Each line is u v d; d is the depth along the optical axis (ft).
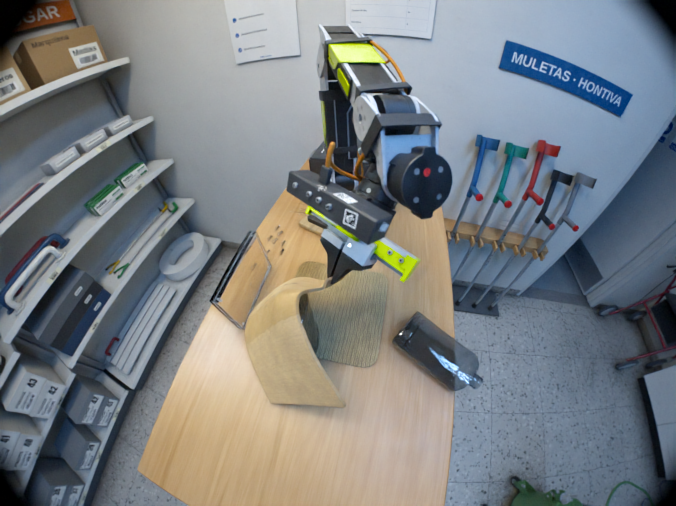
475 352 4.054
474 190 2.627
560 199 2.676
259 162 3.587
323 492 0.836
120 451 2.536
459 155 2.746
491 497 2.281
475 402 3.422
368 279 1.690
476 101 2.118
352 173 1.647
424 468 0.897
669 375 2.040
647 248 2.812
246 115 2.902
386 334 1.424
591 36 1.025
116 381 3.184
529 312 4.533
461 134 2.507
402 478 0.872
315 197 0.706
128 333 3.688
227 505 0.748
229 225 5.222
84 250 2.875
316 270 1.749
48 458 1.556
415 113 0.641
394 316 1.506
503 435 2.949
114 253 3.568
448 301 1.565
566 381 3.357
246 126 3.056
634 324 3.861
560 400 3.136
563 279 5.099
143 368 3.432
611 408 2.713
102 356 3.295
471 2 1.290
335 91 1.168
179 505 2.166
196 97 2.699
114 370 3.242
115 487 2.060
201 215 5.142
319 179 0.717
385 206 0.845
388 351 1.350
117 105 2.726
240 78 2.435
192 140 3.381
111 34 1.710
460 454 2.860
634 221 3.114
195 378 1.204
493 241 3.353
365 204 0.659
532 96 1.815
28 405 1.284
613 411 2.658
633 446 2.021
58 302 1.986
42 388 1.550
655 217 2.535
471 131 2.433
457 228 3.321
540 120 1.985
